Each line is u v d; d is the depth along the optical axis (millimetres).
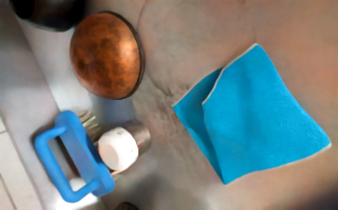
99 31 258
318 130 189
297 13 182
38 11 277
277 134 204
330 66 179
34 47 419
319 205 211
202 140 259
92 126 359
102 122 362
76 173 409
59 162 392
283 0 185
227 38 219
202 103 236
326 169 200
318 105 191
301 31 184
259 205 245
